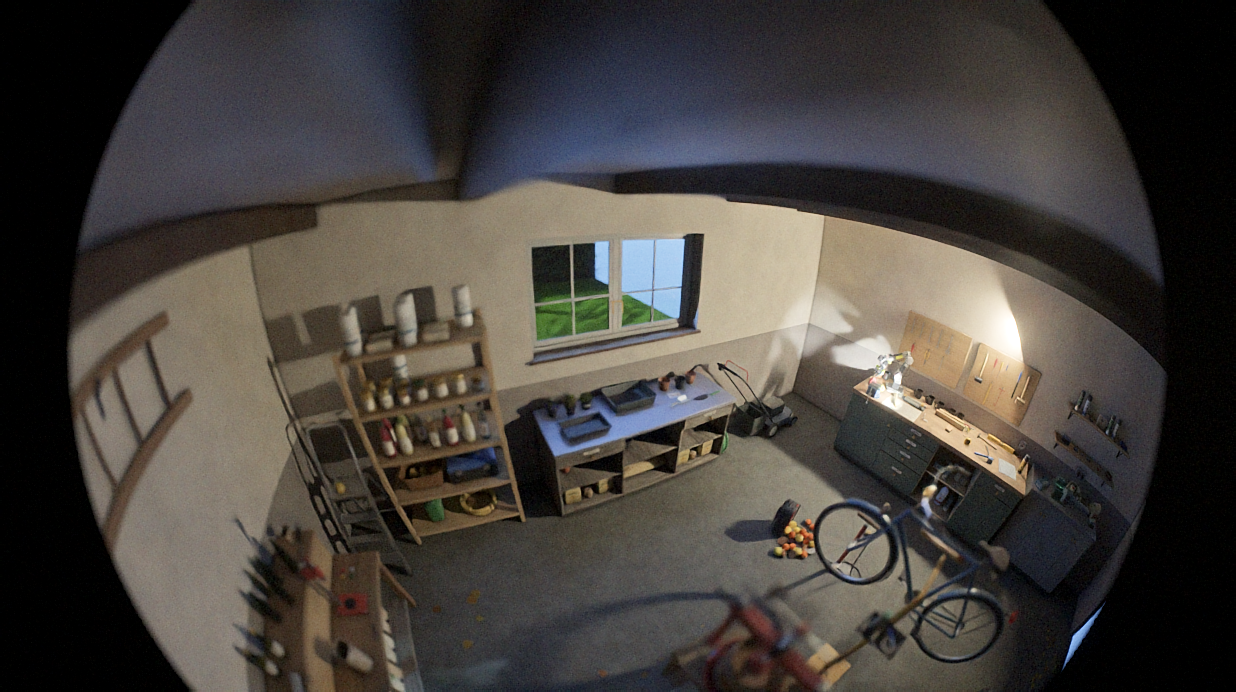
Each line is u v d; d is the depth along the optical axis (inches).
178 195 8.73
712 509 112.00
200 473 24.91
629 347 120.48
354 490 72.74
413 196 72.35
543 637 67.76
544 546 97.14
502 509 103.95
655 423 107.05
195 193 11.32
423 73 12.38
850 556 84.05
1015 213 16.46
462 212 80.07
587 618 74.42
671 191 72.96
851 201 36.99
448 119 22.60
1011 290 66.89
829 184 39.31
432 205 75.65
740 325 142.62
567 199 91.46
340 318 61.59
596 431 100.12
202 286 32.57
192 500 19.95
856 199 36.19
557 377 112.01
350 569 52.62
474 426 95.68
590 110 5.79
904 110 2.82
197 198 12.70
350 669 29.99
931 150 16.63
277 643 21.32
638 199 100.86
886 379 125.66
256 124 8.84
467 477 93.78
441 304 86.56
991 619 34.31
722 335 139.64
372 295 76.27
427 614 67.59
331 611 40.63
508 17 7.13
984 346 81.49
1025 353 63.39
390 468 95.04
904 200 29.86
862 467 122.01
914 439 96.30
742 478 125.57
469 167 24.42
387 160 34.45
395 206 71.04
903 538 51.21
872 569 76.69
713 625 70.96
